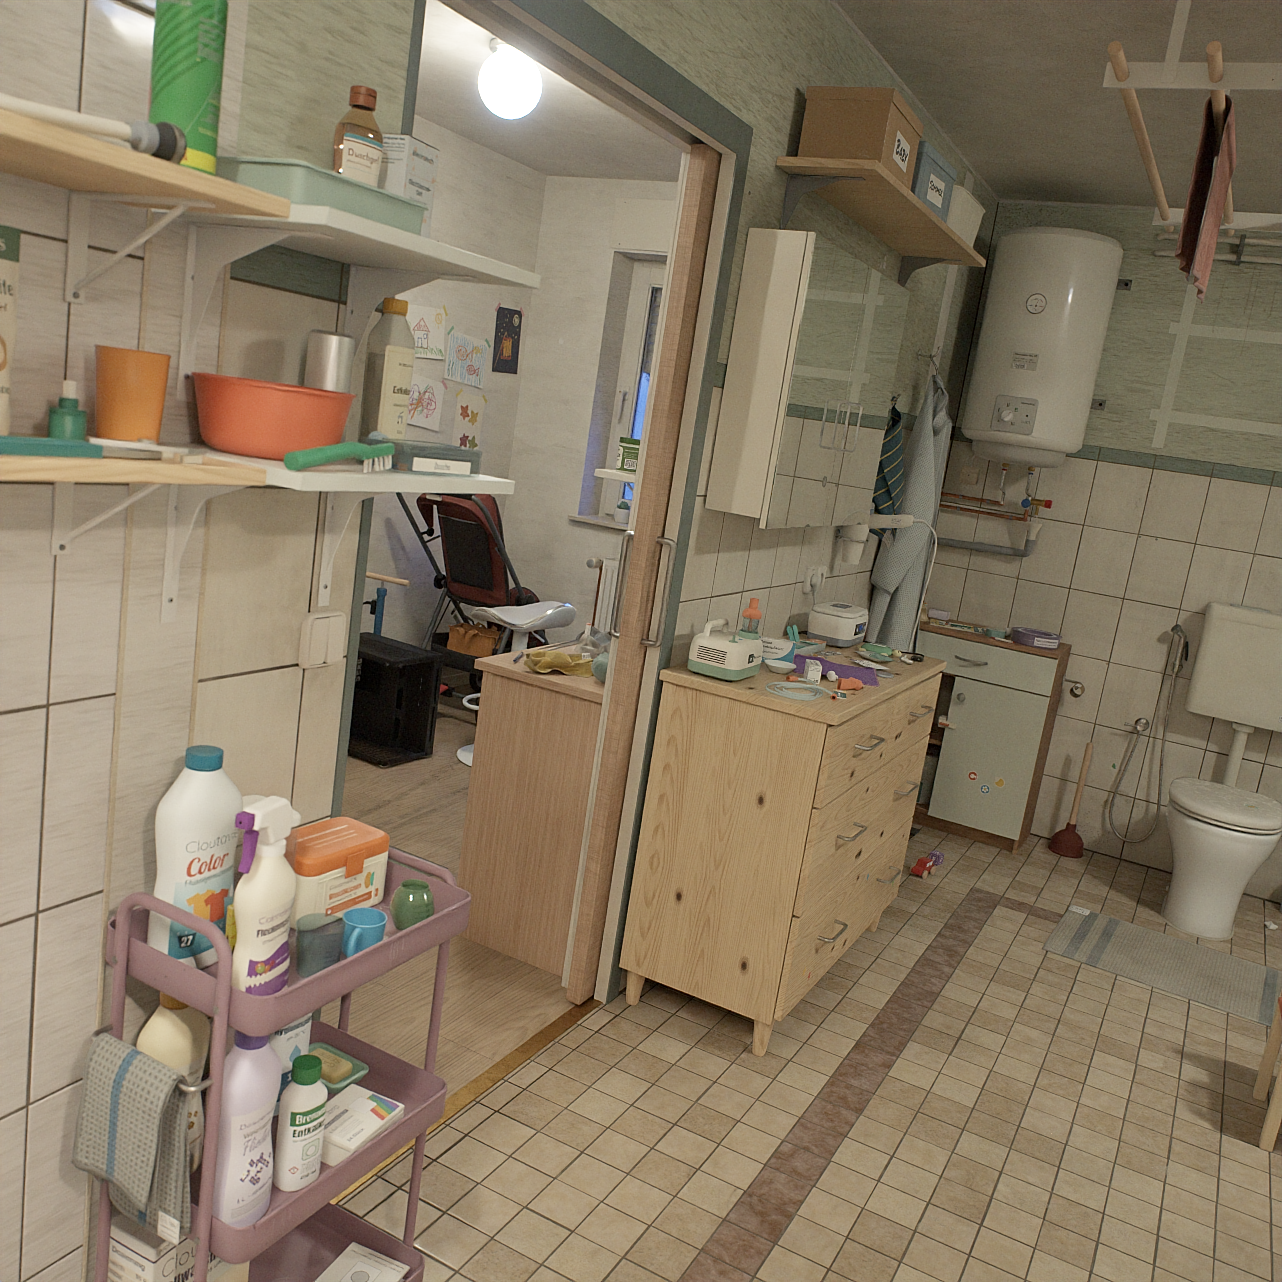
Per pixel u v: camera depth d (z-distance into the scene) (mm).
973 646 4460
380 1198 2086
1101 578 4543
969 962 3453
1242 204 4089
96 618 1345
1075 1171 2482
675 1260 2042
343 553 1692
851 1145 2458
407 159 1510
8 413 1126
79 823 1386
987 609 4759
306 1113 1493
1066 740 4666
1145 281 4364
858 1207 2260
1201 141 2127
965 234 3438
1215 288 4259
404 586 5238
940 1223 2247
